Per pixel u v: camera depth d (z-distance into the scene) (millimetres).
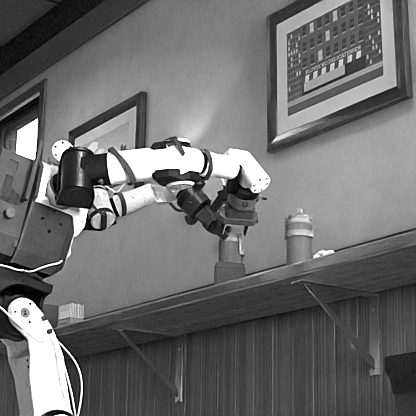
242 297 3058
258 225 3489
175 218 3897
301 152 3375
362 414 2950
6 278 2971
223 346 3527
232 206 3218
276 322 3327
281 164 3447
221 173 3048
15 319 2935
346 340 3057
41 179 3024
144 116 4192
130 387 3945
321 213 3245
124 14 4464
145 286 3982
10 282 2975
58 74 4914
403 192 2976
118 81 4432
